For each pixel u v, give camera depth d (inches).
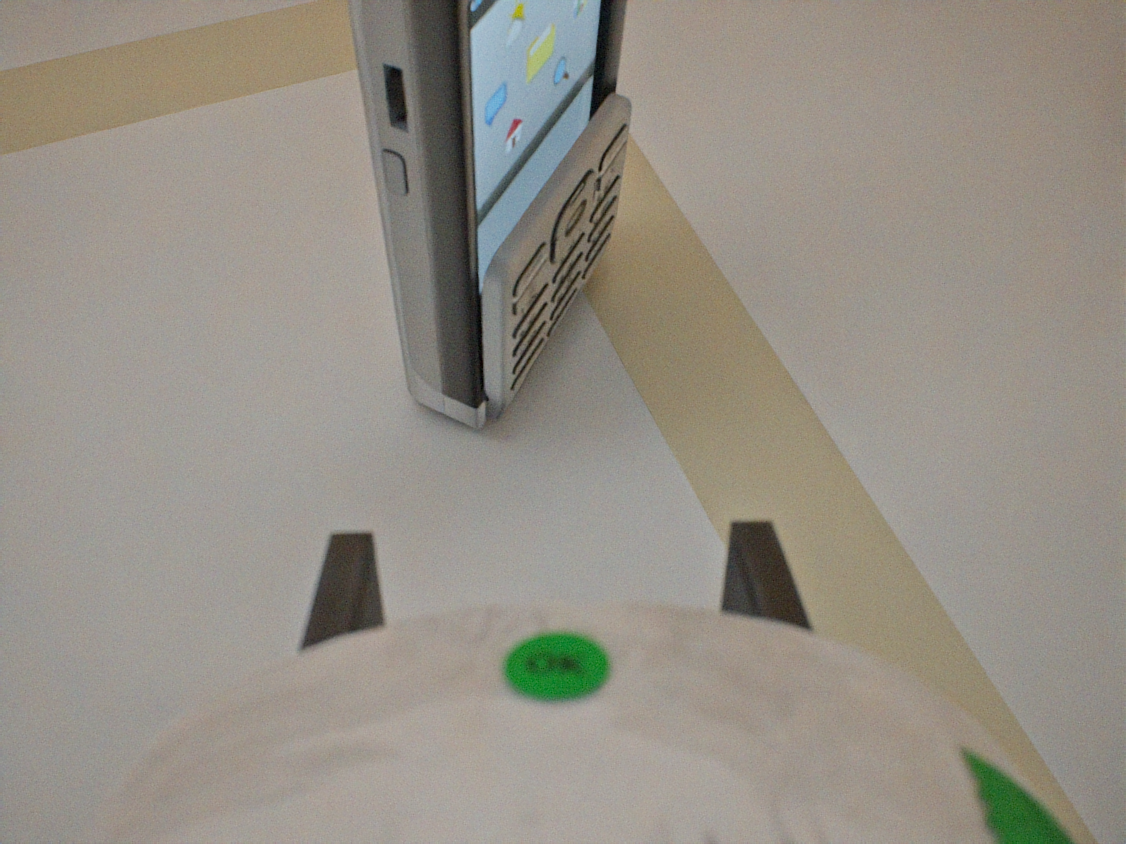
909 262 10.60
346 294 10.01
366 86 5.96
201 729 2.45
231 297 9.92
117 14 12.33
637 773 2.02
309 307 9.90
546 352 9.72
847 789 2.07
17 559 8.28
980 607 8.43
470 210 6.49
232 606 8.14
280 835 1.99
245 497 8.70
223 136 11.20
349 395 9.34
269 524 8.57
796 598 3.39
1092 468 9.26
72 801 7.26
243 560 8.37
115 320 9.70
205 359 9.49
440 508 8.73
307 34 12.25
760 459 9.14
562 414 9.33
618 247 10.51
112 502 8.61
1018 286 10.48
